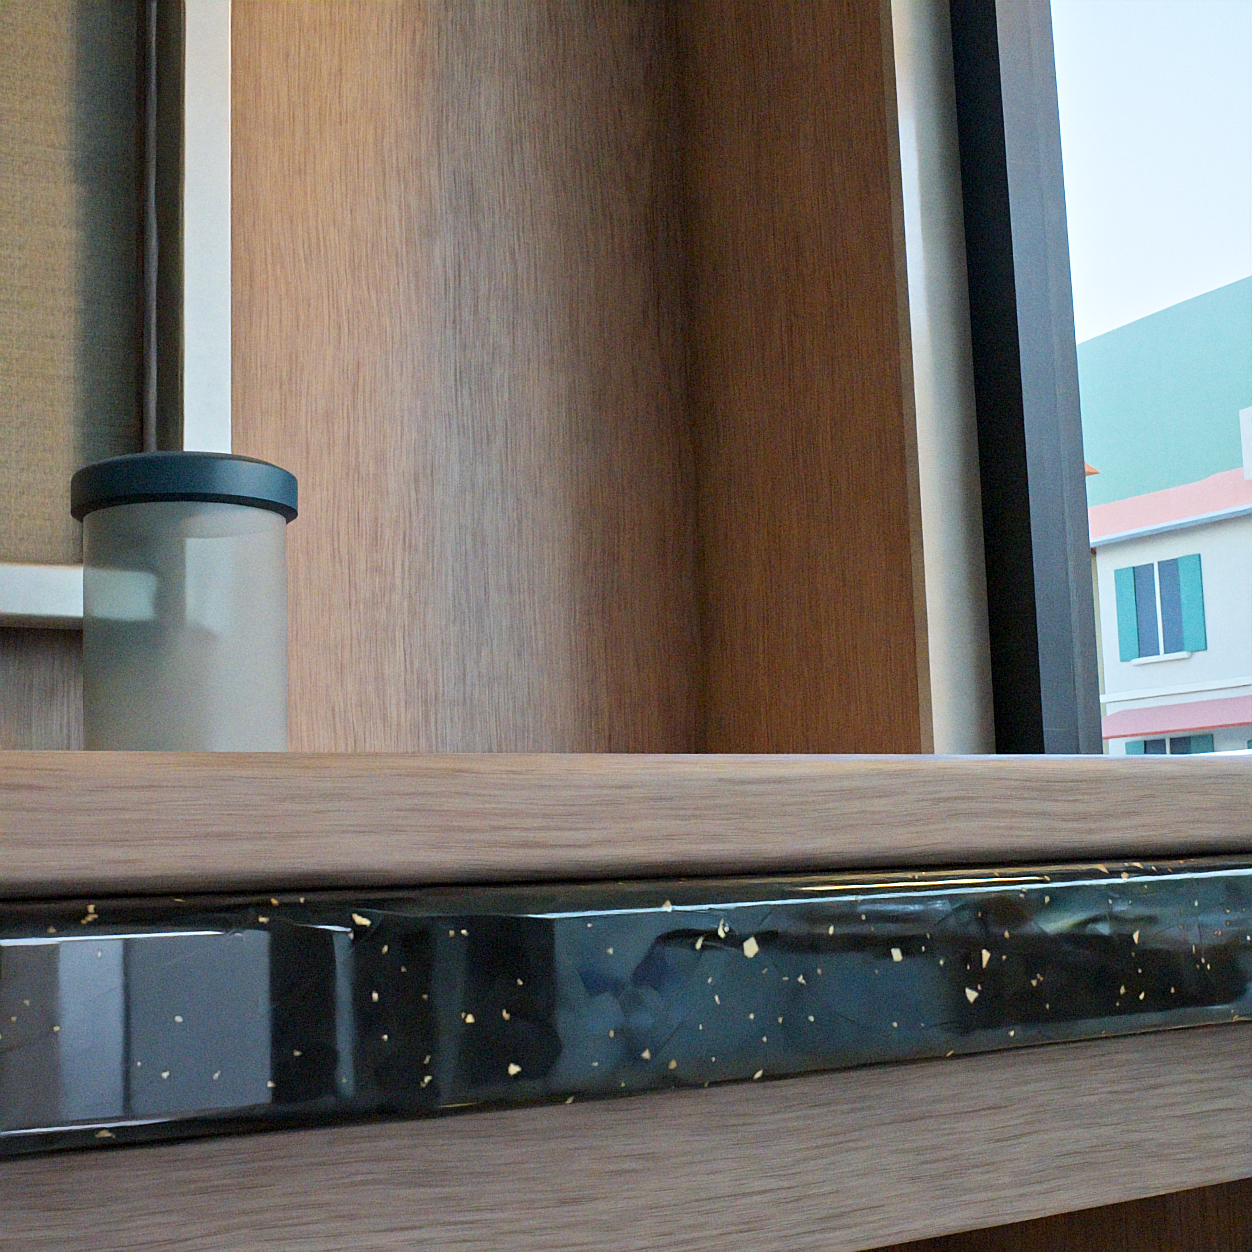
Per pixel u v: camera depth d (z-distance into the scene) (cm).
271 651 57.8
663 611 89.8
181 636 56.0
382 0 85.7
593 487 88.6
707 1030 26.2
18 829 22.1
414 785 24.9
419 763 25.1
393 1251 25.2
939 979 28.5
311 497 80.9
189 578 56.3
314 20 83.7
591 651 87.4
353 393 82.5
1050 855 31.1
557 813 26.0
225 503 57.0
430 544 83.6
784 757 28.5
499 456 86.1
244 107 81.4
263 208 81.3
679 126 94.0
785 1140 28.8
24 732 73.1
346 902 23.7
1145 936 31.0
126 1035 21.9
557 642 86.5
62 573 70.8
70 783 22.5
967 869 29.5
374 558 82.1
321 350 81.9
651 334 91.5
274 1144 24.5
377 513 82.4
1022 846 30.6
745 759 28.0
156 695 55.7
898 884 28.4
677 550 90.7
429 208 85.7
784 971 27.0
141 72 79.0
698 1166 28.0
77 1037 21.6
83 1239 23.1
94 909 22.1
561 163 89.9
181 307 73.3
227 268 74.4
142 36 79.2
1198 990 31.5
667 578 90.2
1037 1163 31.5
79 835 22.5
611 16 92.6
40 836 22.2
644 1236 27.3
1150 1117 33.1
